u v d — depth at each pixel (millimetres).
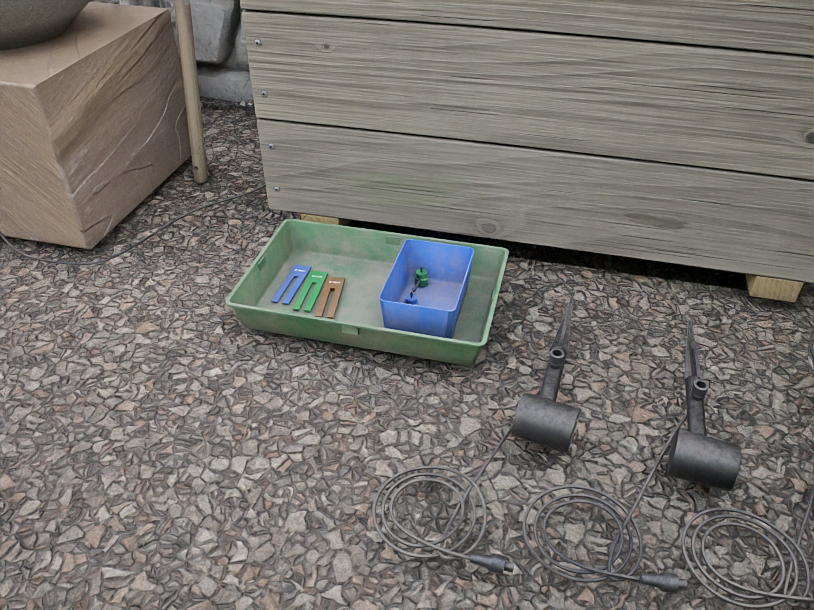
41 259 1184
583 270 1194
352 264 1172
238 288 1036
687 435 812
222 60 1670
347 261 1179
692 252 1083
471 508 824
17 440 904
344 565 767
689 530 799
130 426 924
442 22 964
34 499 833
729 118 946
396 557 775
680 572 758
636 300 1130
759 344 1046
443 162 1095
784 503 826
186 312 1109
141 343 1052
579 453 888
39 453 887
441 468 838
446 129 1060
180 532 799
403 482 854
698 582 748
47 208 1172
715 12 871
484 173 1089
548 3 914
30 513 817
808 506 794
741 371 1001
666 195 1037
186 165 1494
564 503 800
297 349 1041
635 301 1128
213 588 745
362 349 1041
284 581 752
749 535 793
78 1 1138
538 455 885
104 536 794
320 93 1074
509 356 1028
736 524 777
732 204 1019
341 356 1029
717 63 907
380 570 762
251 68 1077
